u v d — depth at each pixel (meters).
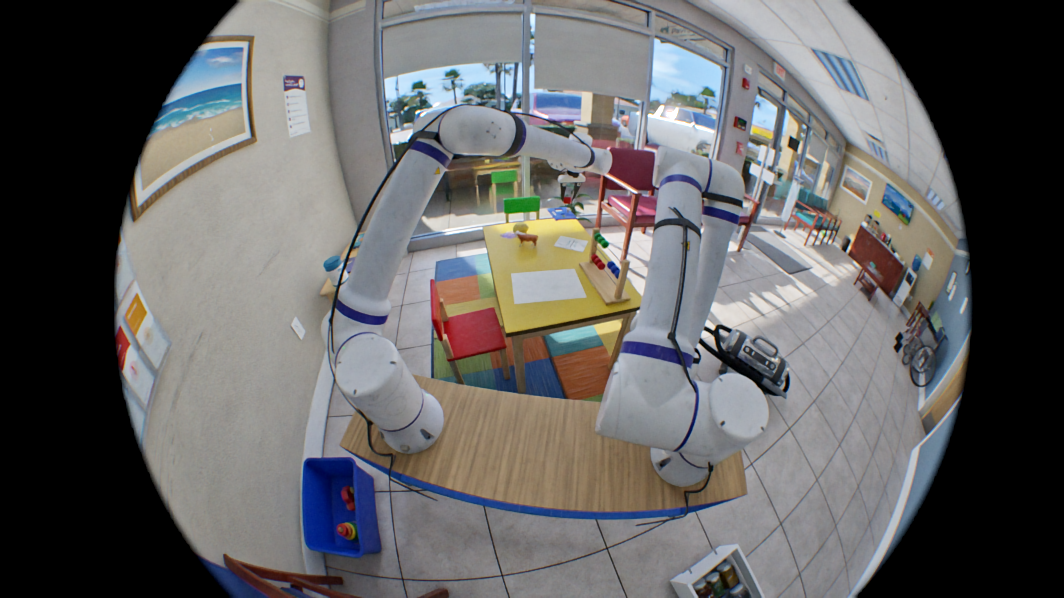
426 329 1.615
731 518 0.729
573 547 0.746
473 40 1.268
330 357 0.523
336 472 0.819
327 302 1.373
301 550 0.406
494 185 3.858
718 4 0.883
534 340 1.568
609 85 1.746
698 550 0.652
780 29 0.704
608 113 3.592
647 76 1.715
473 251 2.331
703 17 1.194
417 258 2.256
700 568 0.531
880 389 0.930
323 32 0.678
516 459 0.594
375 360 0.468
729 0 0.726
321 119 1.124
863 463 0.576
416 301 1.815
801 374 1.277
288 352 0.896
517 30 1.283
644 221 1.955
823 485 0.648
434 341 1.538
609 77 1.693
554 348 1.525
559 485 0.544
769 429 1.036
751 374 1.153
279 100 0.611
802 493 0.680
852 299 1.991
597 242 1.120
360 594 0.418
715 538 0.675
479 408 0.699
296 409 0.847
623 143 4.043
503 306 1.046
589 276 1.176
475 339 1.197
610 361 1.385
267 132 0.615
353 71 1.096
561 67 1.576
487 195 3.491
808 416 1.026
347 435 0.581
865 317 1.706
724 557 0.508
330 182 1.418
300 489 0.635
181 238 0.223
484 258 2.232
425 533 0.744
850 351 1.351
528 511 0.772
